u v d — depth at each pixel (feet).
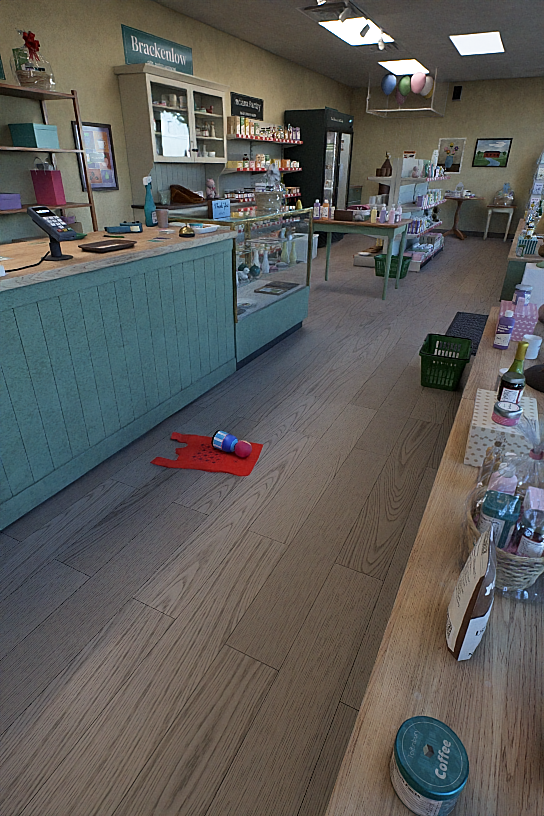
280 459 7.295
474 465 4.602
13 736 3.739
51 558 5.423
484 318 14.115
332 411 8.737
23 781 3.468
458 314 14.525
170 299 7.630
